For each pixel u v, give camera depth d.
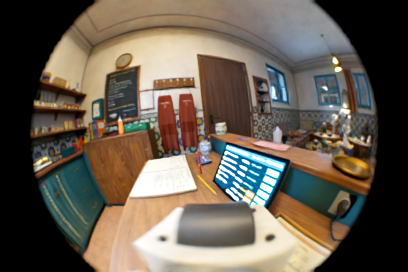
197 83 1.379
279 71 2.132
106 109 0.954
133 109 1.118
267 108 2.047
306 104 2.271
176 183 0.389
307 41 0.702
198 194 0.331
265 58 1.816
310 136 1.967
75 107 0.563
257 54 1.711
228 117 1.624
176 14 0.751
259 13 0.608
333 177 0.079
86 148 0.616
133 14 0.417
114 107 1.004
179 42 1.160
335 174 0.076
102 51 0.664
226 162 0.345
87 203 0.395
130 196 0.278
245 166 0.266
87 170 0.617
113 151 0.779
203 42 1.286
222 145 0.658
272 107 2.002
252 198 0.204
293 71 2.325
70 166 0.334
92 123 0.713
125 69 0.951
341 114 0.589
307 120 2.361
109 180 0.763
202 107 1.448
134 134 0.838
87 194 0.467
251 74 1.694
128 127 0.857
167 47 1.119
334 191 0.066
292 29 0.640
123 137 0.807
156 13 0.604
